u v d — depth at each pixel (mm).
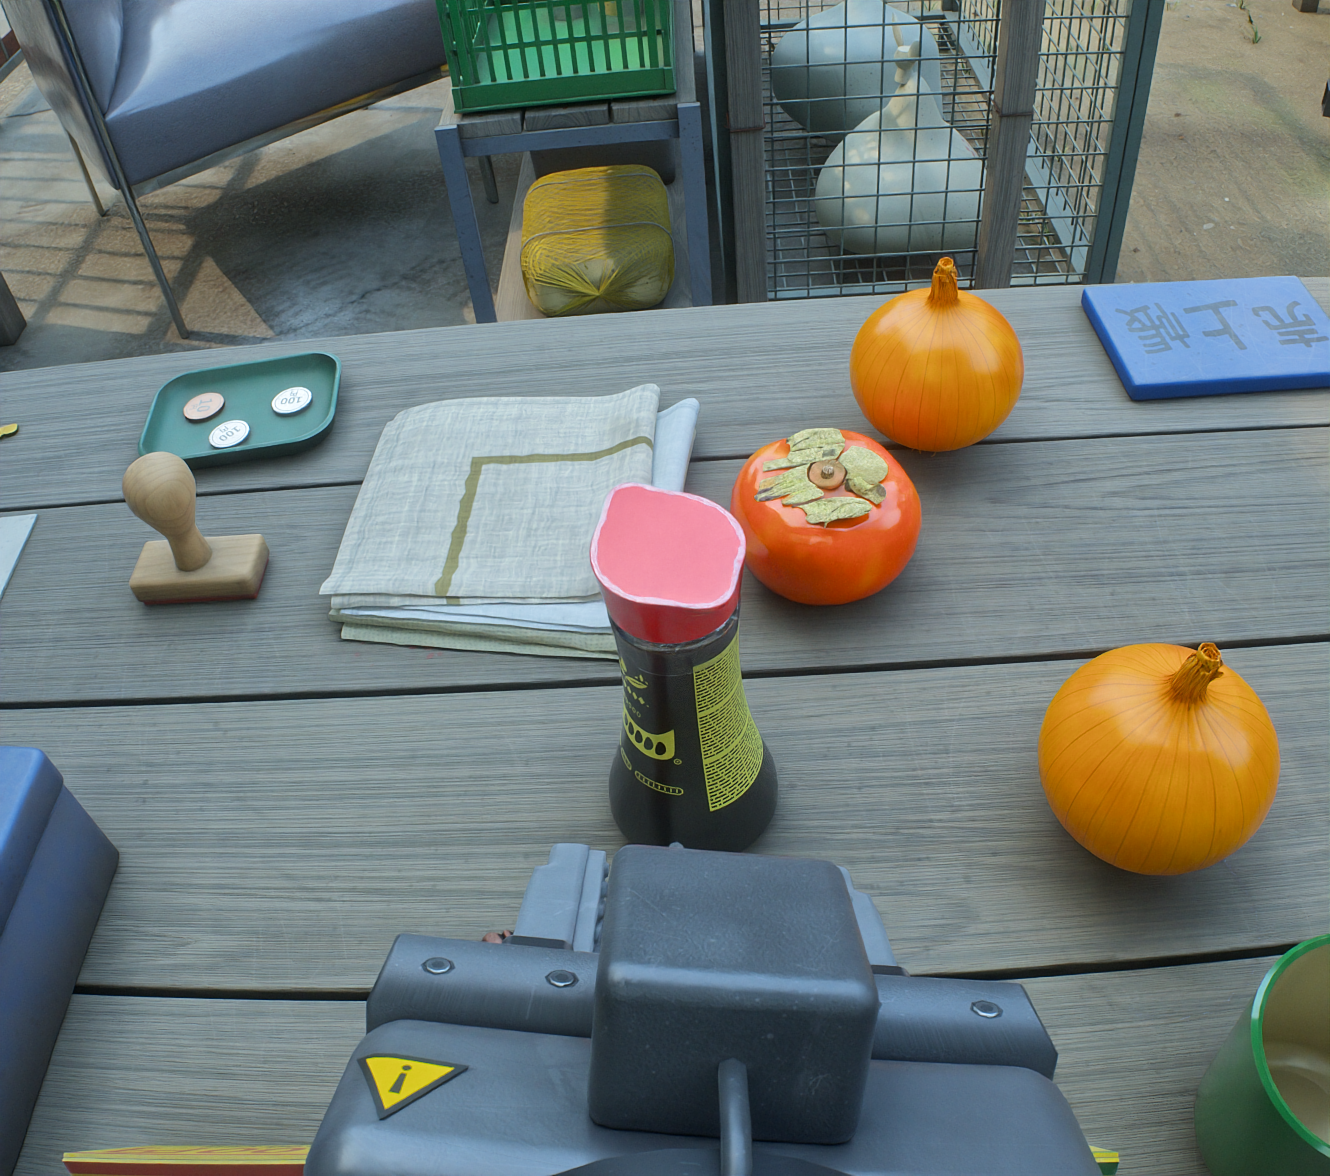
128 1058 380
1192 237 1954
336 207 2304
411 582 502
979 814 418
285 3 1852
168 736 479
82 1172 305
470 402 599
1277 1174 275
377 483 561
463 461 562
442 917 410
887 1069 143
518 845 428
